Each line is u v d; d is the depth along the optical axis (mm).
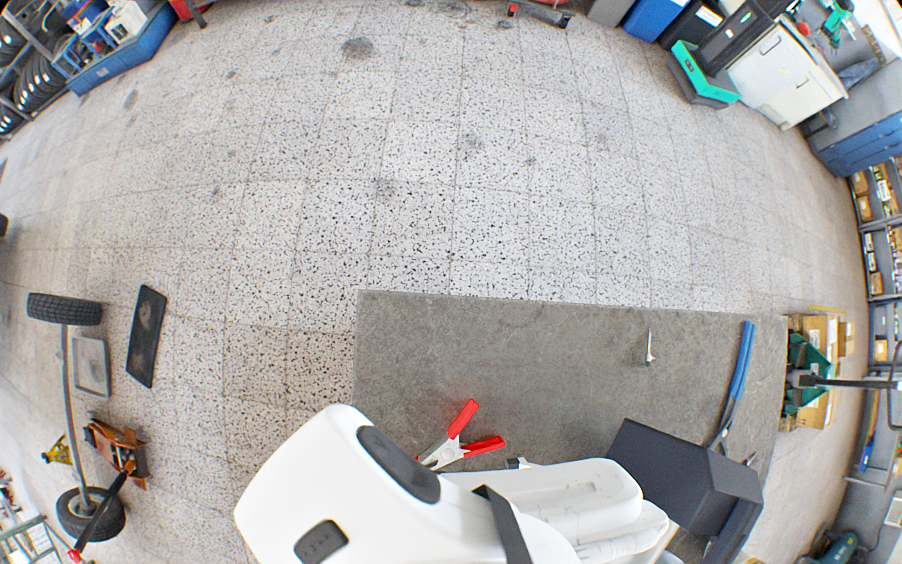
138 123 1117
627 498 121
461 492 91
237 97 1193
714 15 1023
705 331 377
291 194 1174
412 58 1297
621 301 1261
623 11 1310
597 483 145
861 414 1579
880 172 1288
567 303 358
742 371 373
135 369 981
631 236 1300
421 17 1338
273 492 75
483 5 1392
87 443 882
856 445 1535
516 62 1350
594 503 123
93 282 1005
